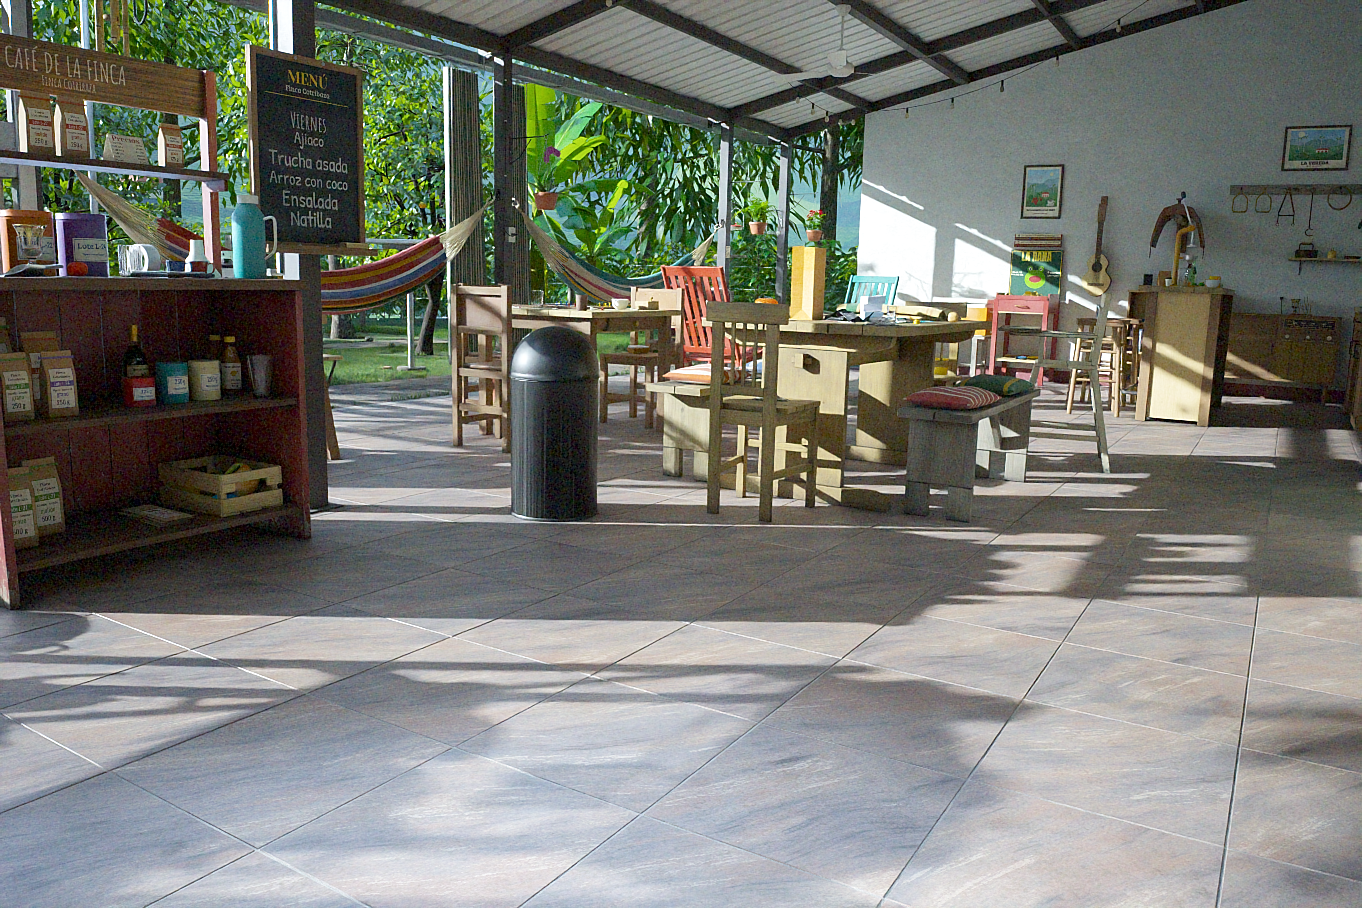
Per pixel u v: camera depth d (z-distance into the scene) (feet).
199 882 4.912
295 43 11.776
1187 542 12.341
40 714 6.698
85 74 10.153
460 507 13.214
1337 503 14.948
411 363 31.579
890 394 17.155
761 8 25.568
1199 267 31.321
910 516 13.392
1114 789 6.114
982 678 7.853
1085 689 7.672
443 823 5.552
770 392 12.581
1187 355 23.555
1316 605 9.890
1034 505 14.279
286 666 7.704
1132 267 32.355
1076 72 32.420
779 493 14.402
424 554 10.942
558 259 27.625
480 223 25.292
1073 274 33.344
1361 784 6.198
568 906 4.842
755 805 5.849
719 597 9.731
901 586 10.238
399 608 9.143
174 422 11.521
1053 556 11.558
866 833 5.571
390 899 4.844
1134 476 16.755
